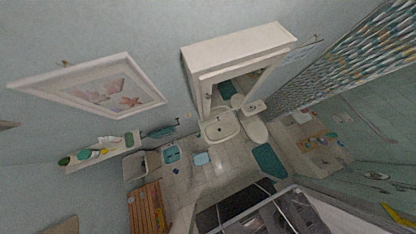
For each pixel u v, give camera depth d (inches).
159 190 62.74
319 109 65.98
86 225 34.45
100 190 42.20
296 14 17.18
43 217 27.20
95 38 10.50
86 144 30.44
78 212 33.78
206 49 14.53
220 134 53.41
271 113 70.96
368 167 50.37
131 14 9.94
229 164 72.65
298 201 39.31
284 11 15.84
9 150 20.41
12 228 22.94
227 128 54.51
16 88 11.14
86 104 17.07
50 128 19.28
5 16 7.59
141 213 49.44
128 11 9.69
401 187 35.02
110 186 46.61
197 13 11.87
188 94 26.92
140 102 21.98
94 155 29.55
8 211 23.20
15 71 10.45
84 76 13.02
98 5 8.73
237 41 15.08
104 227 38.92
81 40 10.25
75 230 29.64
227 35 15.59
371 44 25.30
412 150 41.17
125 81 15.93
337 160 55.23
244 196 58.32
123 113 23.22
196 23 12.75
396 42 22.11
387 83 40.99
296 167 67.83
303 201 39.29
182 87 23.28
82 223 33.72
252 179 69.10
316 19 20.00
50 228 26.29
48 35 9.16
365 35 25.77
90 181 40.07
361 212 24.07
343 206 26.88
